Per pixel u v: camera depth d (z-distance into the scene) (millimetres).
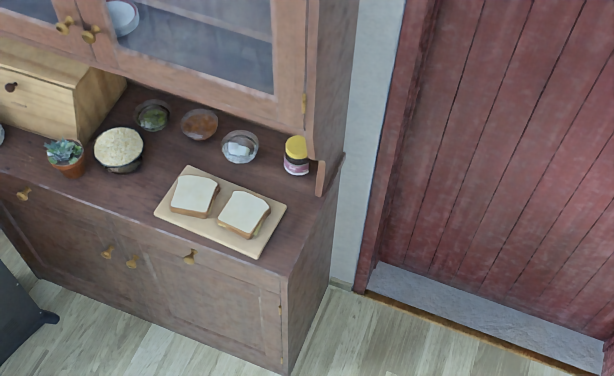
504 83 1625
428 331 2429
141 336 2377
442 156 1934
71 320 2401
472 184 1985
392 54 1473
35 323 2326
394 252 2481
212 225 1640
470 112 1748
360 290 2478
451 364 2362
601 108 1573
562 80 1551
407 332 2424
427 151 1942
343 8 1250
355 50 1506
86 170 1738
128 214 1667
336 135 1626
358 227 2125
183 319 2235
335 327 2424
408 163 2021
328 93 1373
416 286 2531
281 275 1588
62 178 1721
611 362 2294
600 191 1800
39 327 2350
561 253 2091
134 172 1740
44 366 2303
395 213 2268
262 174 1752
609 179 1751
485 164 1890
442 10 1522
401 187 2134
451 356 2379
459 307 2488
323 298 2488
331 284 2499
